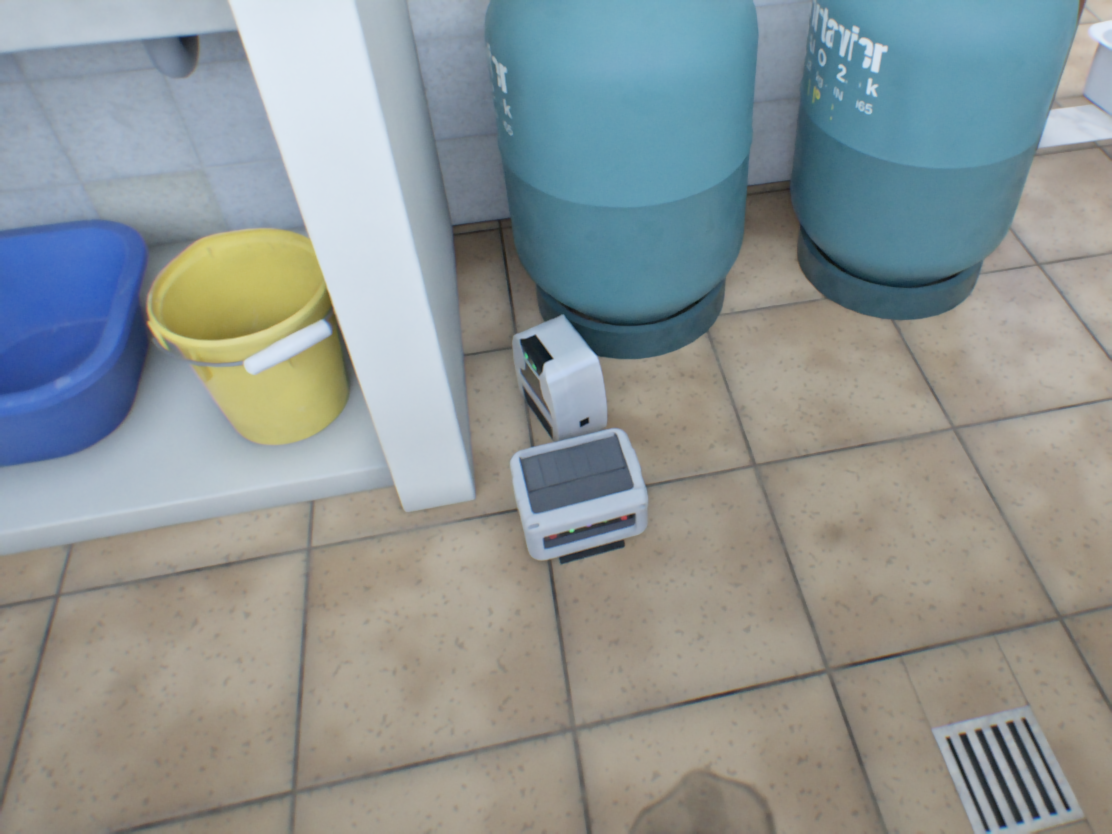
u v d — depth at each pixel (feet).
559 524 3.072
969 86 3.212
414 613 3.085
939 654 2.995
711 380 3.838
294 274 3.449
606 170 3.165
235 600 3.116
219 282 3.383
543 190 3.322
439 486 3.297
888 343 3.998
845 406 3.741
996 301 4.191
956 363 3.914
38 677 2.923
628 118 3.021
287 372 3.163
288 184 4.199
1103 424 3.683
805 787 2.701
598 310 3.653
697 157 3.221
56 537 3.222
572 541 3.208
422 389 2.946
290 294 3.517
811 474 3.500
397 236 2.524
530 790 2.691
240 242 3.357
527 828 2.619
